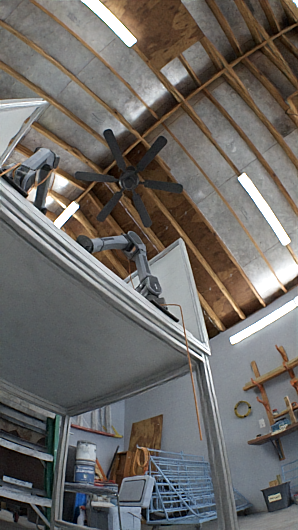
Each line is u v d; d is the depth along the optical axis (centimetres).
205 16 225.9
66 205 380.6
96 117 309.3
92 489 124.4
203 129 317.5
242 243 364.9
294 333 300.2
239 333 361.7
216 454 53.3
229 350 360.4
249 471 216.4
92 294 58.1
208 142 337.3
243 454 237.7
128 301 64.1
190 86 311.8
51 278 59.7
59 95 265.2
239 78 297.6
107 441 347.0
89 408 100.8
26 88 240.1
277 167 321.7
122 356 80.8
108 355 80.3
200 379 74.3
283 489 154.6
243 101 306.9
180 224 381.3
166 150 355.5
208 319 412.3
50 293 62.7
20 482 96.3
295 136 301.7
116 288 62.5
